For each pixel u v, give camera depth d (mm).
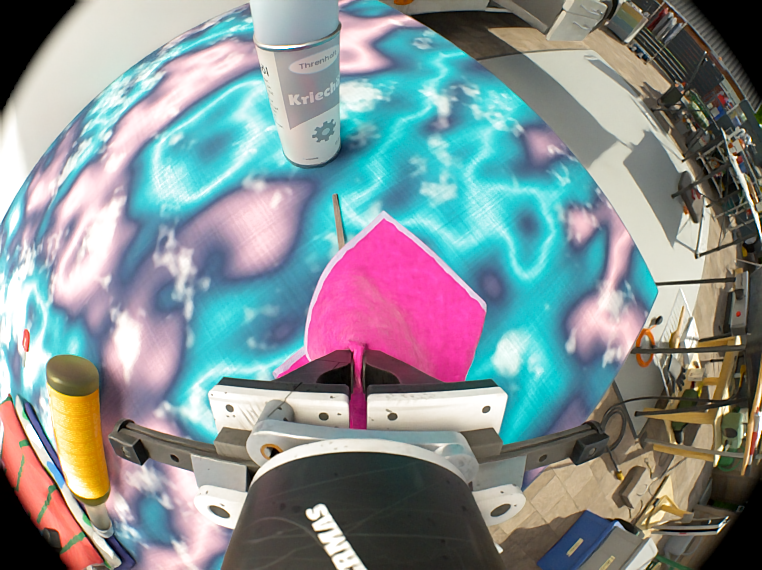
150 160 210
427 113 254
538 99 1278
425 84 264
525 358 218
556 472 891
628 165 1310
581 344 227
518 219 242
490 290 225
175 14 210
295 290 206
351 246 208
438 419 77
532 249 238
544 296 231
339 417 74
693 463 990
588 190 267
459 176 243
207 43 252
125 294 185
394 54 271
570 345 226
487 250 231
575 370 222
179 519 151
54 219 179
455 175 242
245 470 62
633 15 1633
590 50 1713
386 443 50
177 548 141
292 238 213
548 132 276
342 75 254
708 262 1359
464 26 1382
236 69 243
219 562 146
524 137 267
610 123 1384
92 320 173
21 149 127
